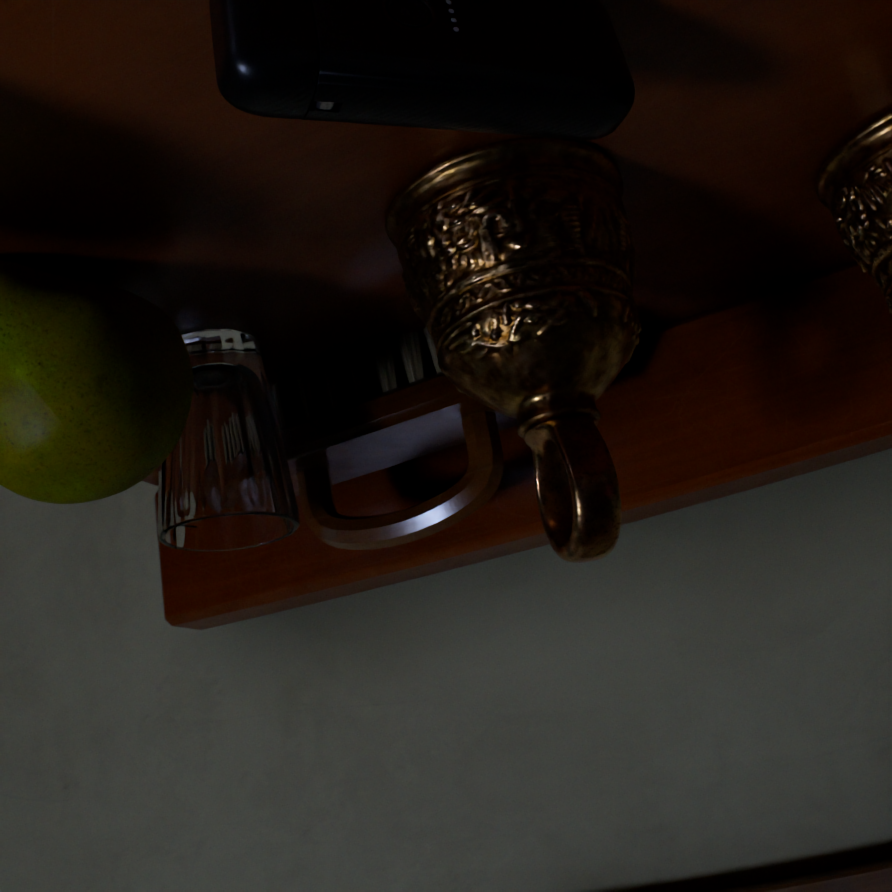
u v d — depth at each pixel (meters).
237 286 0.334
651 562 0.427
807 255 0.373
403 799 0.440
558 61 0.209
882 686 0.368
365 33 0.197
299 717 0.477
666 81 0.267
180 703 0.510
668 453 0.389
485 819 0.421
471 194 0.277
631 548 0.433
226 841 0.472
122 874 0.491
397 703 0.457
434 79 0.199
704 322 0.400
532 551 0.453
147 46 0.228
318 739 0.469
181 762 0.498
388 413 0.372
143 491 0.567
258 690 0.492
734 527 0.416
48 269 0.307
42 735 0.543
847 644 0.380
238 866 0.464
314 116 0.200
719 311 0.399
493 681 0.441
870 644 0.376
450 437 0.394
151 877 0.483
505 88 0.204
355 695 0.468
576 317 0.266
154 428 0.287
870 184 0.296
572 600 0.437
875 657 0.373
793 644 0.389
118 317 0.285
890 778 0.355
